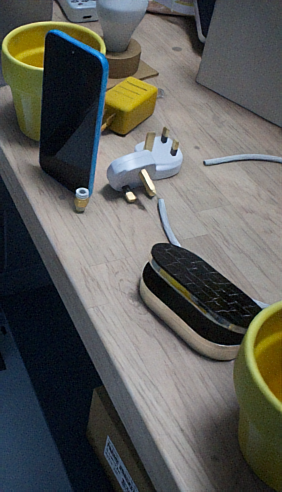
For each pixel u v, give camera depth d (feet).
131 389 1.482
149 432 1.411
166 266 1.571
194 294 1.501
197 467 1.347
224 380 1.499
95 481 3.656
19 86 2.012
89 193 1.930
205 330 1.602
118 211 1.931
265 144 2.174
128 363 1.533
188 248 1.815
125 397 1.509
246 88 2.292
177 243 1.804
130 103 2.159
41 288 4.711
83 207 1.914
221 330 1.602
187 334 1.553
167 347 1.567
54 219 1.907
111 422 3.363
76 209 1.928
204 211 1.929
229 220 1.899
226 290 1.574
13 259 4.775
